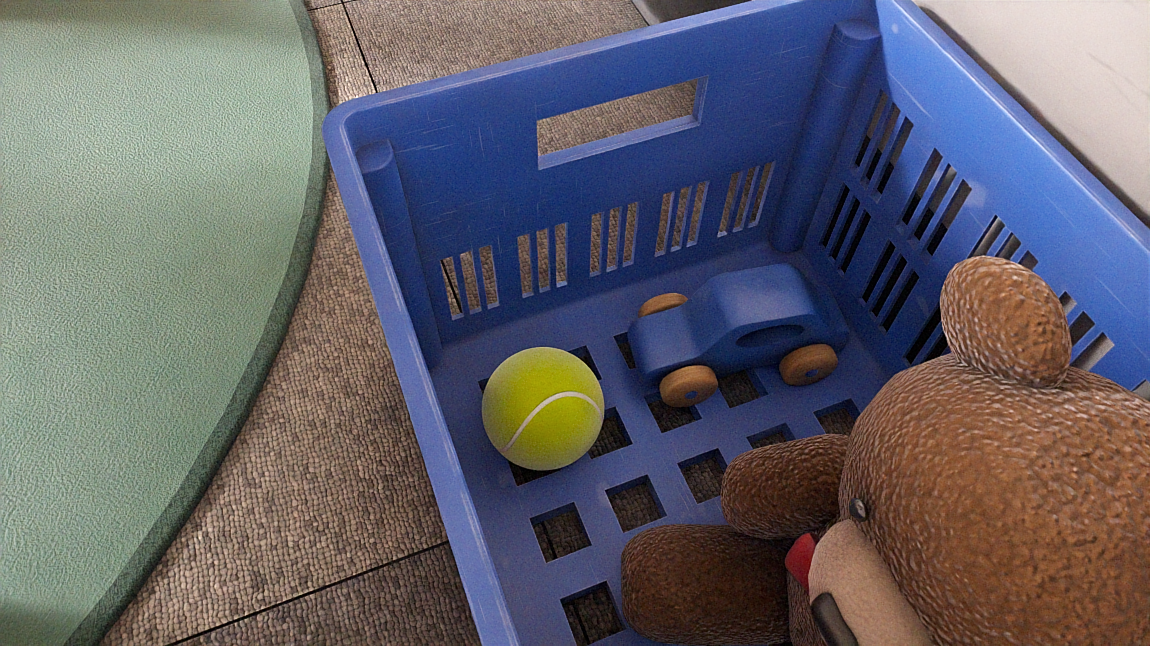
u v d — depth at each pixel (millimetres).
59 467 453
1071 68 332
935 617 214
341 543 436
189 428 468
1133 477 198
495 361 487
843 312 505
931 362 248
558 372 408
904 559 220
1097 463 200
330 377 494
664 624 360
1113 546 189
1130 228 302
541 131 617
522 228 434
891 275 486
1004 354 219
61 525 435
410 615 415
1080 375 223
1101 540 190
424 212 396
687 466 462
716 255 530
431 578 425
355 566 429
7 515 438
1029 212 341
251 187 575
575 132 617
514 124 373
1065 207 323
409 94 341
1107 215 306
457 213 406
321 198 570
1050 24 335
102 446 461
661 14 677
